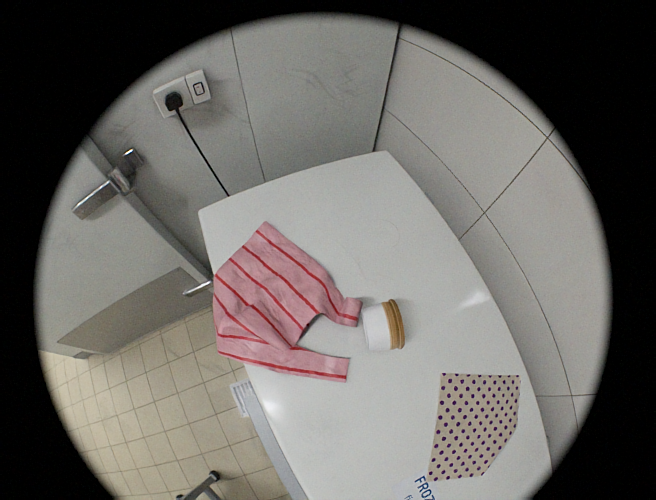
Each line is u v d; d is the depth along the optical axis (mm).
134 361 1261
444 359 477
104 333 998
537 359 524
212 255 540
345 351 480
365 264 539
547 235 388
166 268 866
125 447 1071
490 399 446
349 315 429
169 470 1060
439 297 519
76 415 1084
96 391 1169
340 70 495
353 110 660
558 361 443
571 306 374
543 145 289
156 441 1114
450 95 431
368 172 630
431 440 423
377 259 544
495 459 400
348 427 434
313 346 482
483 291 527
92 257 576
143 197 605
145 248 706
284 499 1055
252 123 575
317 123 668
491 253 593
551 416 481
